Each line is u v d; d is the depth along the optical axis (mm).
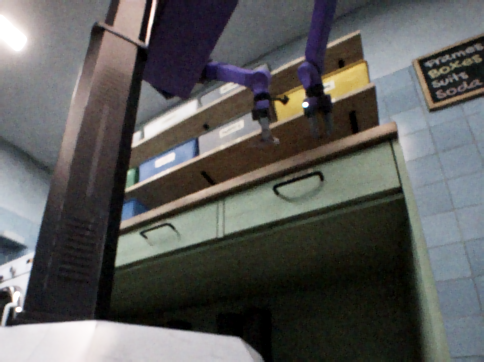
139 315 1901
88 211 425
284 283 1353
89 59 510
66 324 310
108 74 506
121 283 1359
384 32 1606
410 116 1397
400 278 1220
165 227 1148
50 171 3135
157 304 1670
